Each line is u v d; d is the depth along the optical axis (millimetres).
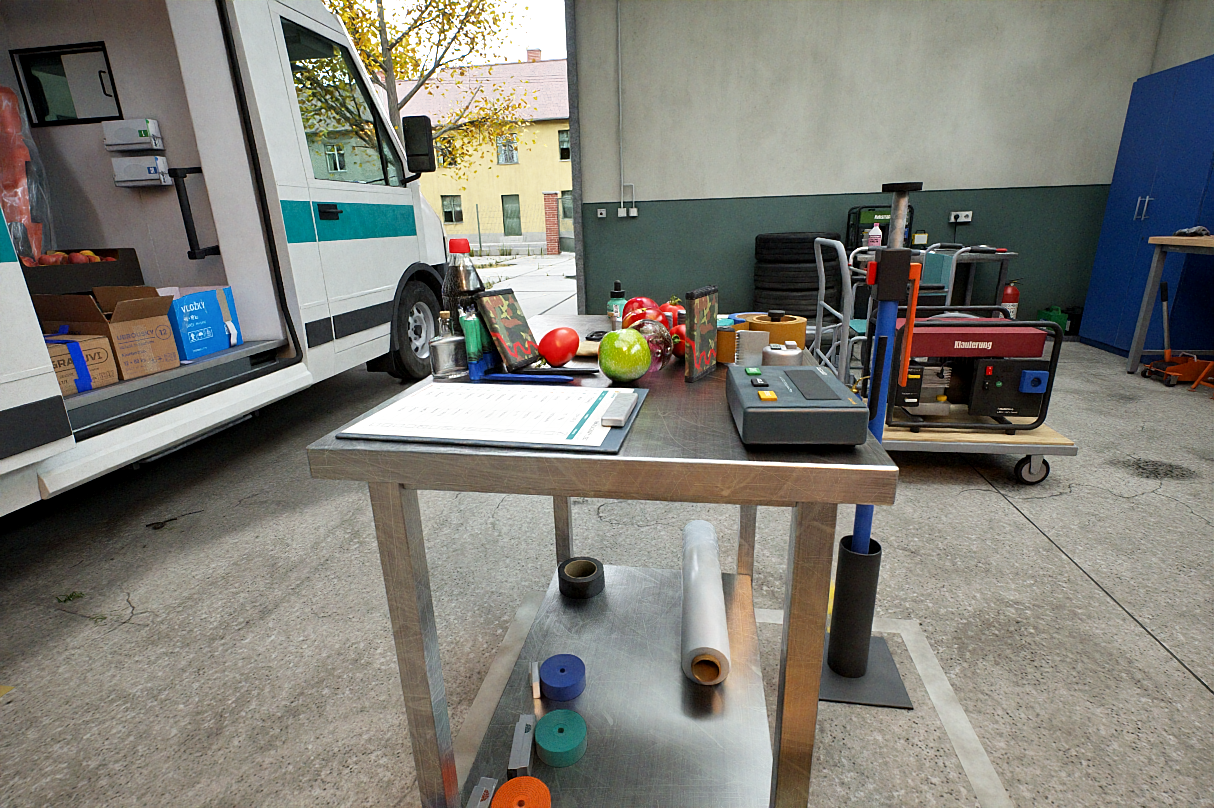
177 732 1336
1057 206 5080
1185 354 3833
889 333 1191
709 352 862
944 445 2345
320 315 3102
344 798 1169
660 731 1054
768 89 5165
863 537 1333
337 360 3284
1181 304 3868
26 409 1676
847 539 1401
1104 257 4552
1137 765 1186
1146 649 1494
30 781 1227
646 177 5549
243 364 2736
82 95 2833
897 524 2127
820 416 566
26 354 1684
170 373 2369
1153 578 1776
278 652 1579
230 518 2326
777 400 588
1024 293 5328
